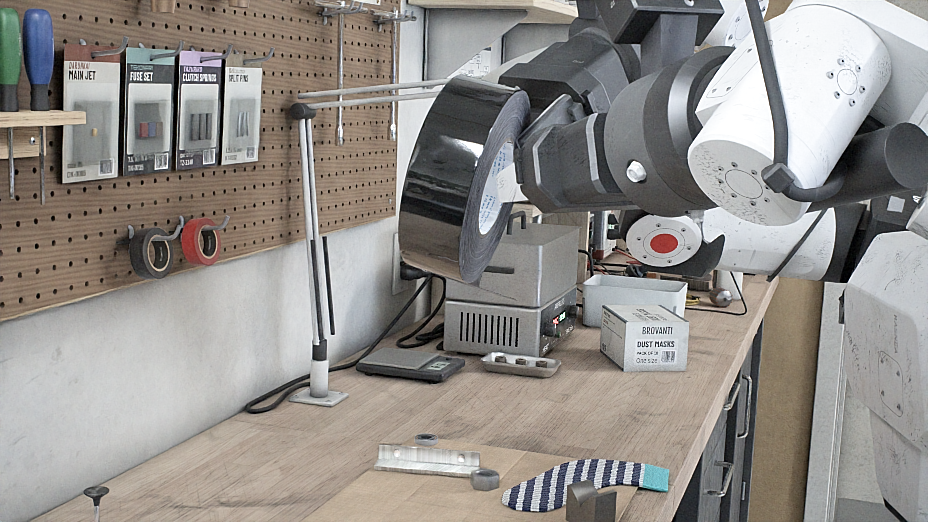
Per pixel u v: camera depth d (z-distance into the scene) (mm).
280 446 1443
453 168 815
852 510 3168
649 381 1818
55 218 1152
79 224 1188
